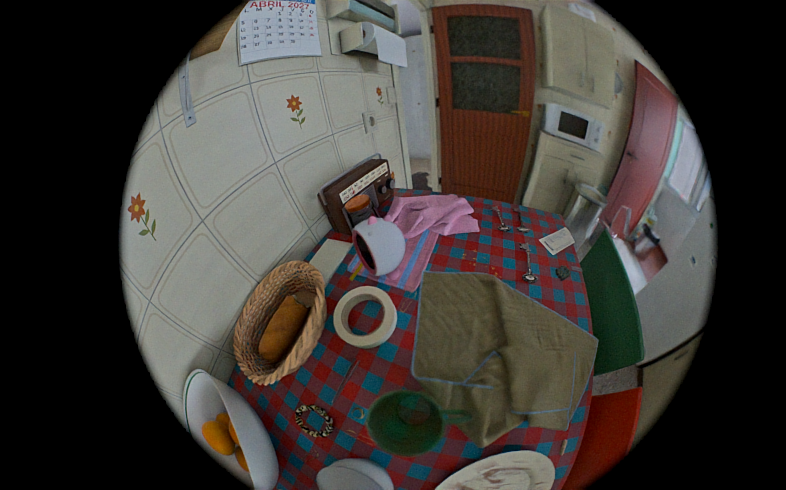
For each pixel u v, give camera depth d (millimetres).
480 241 393
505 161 1322
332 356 231
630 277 848
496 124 1121
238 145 172
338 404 171
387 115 605
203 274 146
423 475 85
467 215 461
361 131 500
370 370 217
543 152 985
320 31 165
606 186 1054
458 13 467
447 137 1373
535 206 1303
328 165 419
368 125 510
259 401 137
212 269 167
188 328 91
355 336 237
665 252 733
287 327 227
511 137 1152
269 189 273
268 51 104
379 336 237
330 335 258
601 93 421
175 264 85
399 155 799
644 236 834
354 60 326
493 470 74
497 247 375
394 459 108
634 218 944
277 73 163
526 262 336
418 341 248
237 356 146
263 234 281
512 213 461
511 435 117
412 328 266
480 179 1554
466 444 121
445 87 1037
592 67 316
